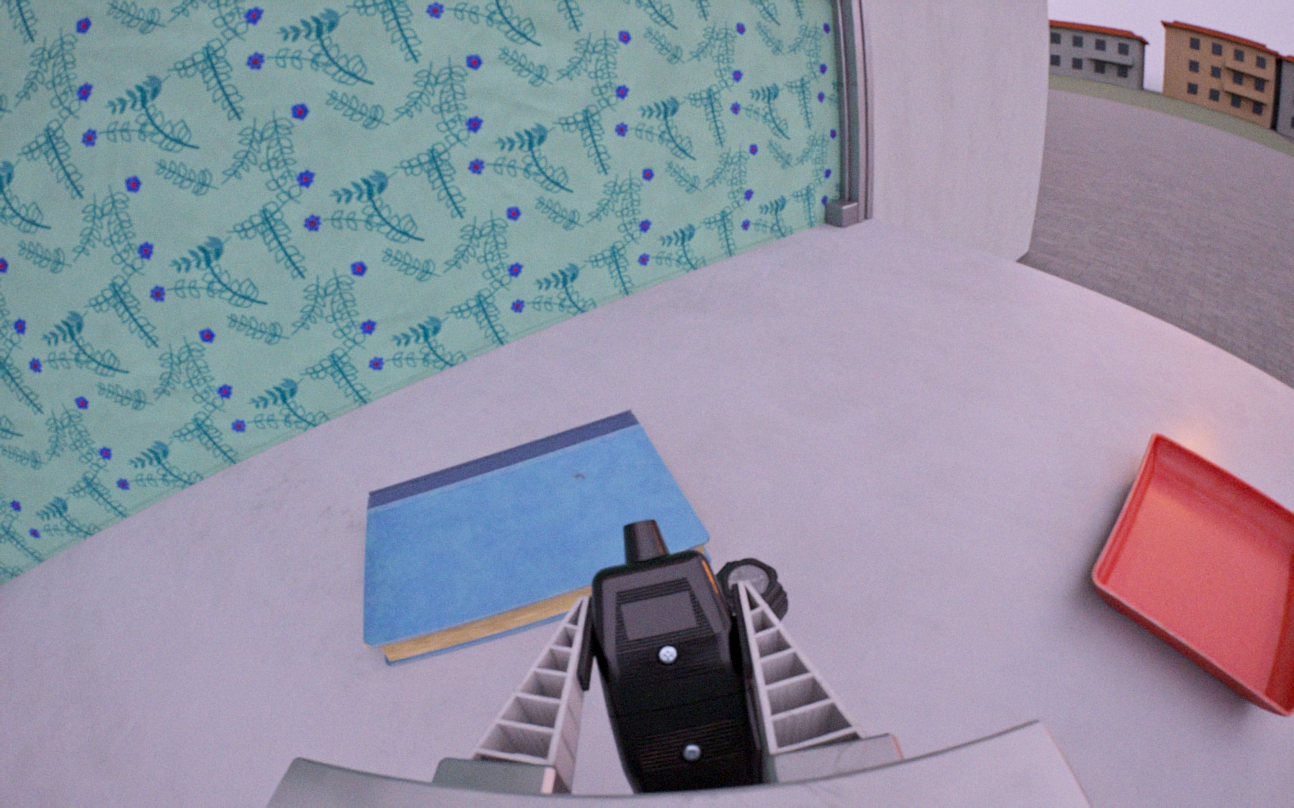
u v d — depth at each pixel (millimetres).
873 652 238
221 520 404
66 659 259
